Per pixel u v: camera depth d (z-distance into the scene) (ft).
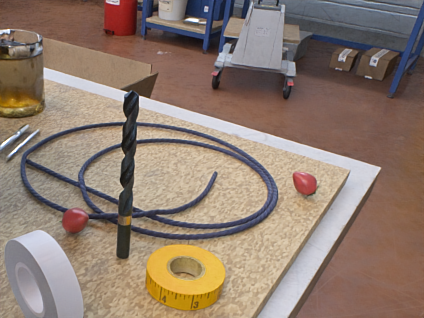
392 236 6.639
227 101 10.378
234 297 1.268
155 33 14.548
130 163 1.204
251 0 15.852
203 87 10.999
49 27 14.508
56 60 6.576
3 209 1.541
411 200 7.435
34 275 1.017
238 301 1.257
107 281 1.294
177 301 1.203
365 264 6.117
